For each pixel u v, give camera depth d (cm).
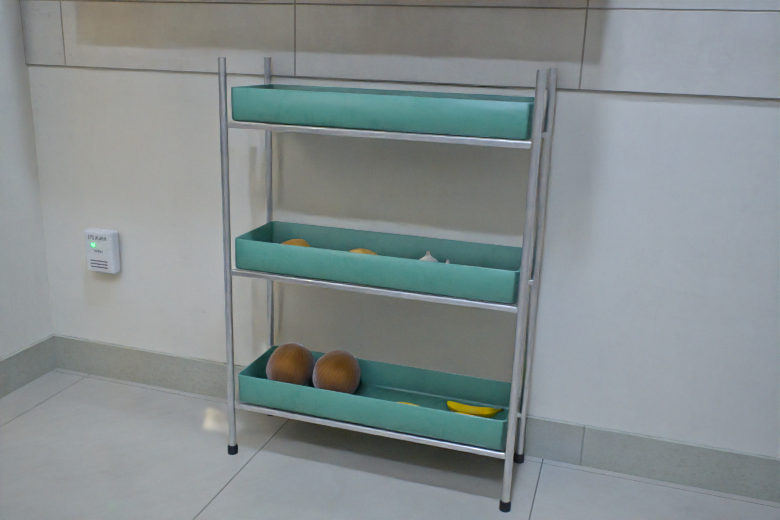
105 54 174.2
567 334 157.7
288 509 144.4
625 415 158.2
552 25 142.6
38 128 186.3
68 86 180.5
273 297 173.3
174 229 181.4
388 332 170.5
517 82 147.2
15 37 178.1
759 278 143.3
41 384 192.8
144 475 154.1
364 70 156.2
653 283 149.6
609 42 140.3
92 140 182.3
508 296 136.1
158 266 185.5
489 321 162.3
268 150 163.4
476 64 148.8
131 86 175.2
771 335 145.2
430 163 157.6
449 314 164.8
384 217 163.8
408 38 151.7
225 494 148.5
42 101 183.9
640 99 141.9
